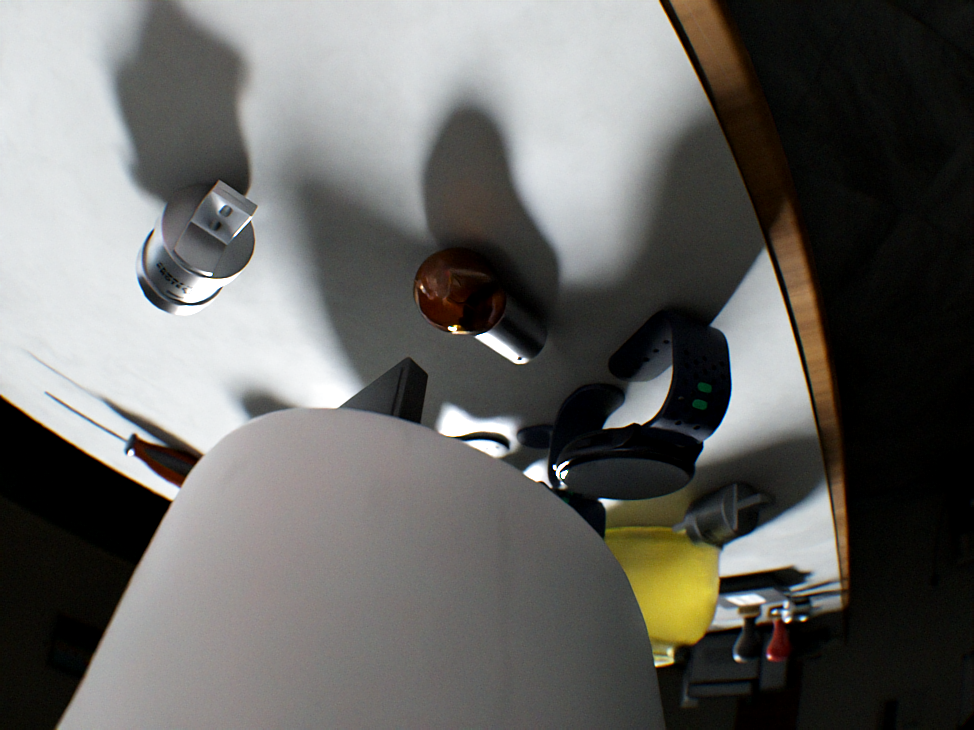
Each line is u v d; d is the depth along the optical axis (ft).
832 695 6.680
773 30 3.031
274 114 0.445
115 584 9.941
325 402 0.856
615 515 1.078
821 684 6.962
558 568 0.177
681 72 0.359
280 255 0.590
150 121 0.465
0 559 7.929
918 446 6.891
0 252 0.706
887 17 2.678
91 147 0.501
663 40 0.343
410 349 0.691
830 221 4.102
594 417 0.729
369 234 0.543
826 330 0.552
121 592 9.981
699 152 0.407
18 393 1.326
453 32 0.367
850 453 7.255
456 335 0.651
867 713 5.997
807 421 0.692
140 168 0.516
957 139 3.141
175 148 0.489
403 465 0.184
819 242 4.302
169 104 0.448
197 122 0.461
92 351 0.910
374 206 0.512
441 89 0.406
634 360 0.620
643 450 0.513
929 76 2.867
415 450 0.194
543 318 0.601
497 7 0.348
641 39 0.346
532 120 0.415
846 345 5.290
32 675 7.348
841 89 3.197
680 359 0.492
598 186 0.453
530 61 0.376
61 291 0.756
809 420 0.689
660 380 0.660
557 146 0.429
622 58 0.361
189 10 0.371
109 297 0.736
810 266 0.482
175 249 0.460
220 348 0.784
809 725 6.553
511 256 0.535
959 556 6.124
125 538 10.309
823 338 0.558
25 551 8.485
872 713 5.932
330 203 0.518
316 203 0.521
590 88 0.384
